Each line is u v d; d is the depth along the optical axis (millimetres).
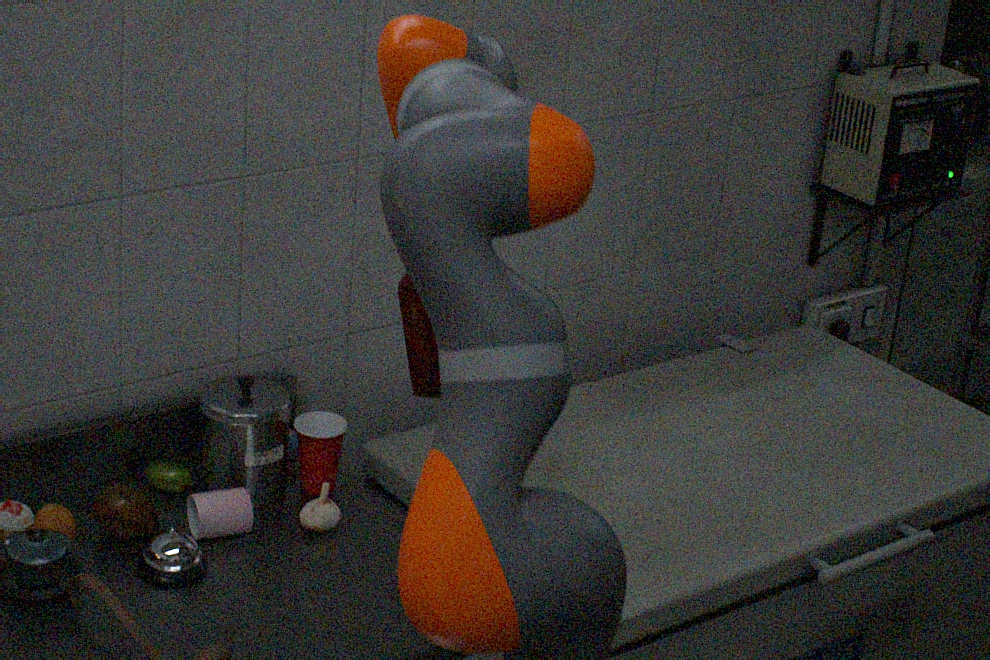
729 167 3376
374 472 2933
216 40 2620
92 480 2740
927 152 3438
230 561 2586
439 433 1927
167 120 2620
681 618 2628
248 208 2764
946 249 6427
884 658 3021
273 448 2699
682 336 3472
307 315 2909
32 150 2506
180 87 2613
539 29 2977
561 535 1893
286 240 2829
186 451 2828
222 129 2683
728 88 3296
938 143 3478
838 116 3450
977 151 7511
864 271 3734
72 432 2686
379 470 2920
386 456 2911
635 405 3145
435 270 1897
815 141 3496
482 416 1889
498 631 1880
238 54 2651
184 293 2750
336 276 2915
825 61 3428
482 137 1893
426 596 1876
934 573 3015
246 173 2738
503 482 1882
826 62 3431
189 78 2616
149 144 2617
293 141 2768
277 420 2683
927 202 3503
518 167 1890
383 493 2947
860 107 3402
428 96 2072
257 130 2721
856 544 2831
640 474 2921
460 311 1896
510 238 3111
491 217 1905
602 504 2823
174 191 2672
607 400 3154
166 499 2727
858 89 3397
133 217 2646
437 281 1900
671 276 3391
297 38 2702
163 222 2681
